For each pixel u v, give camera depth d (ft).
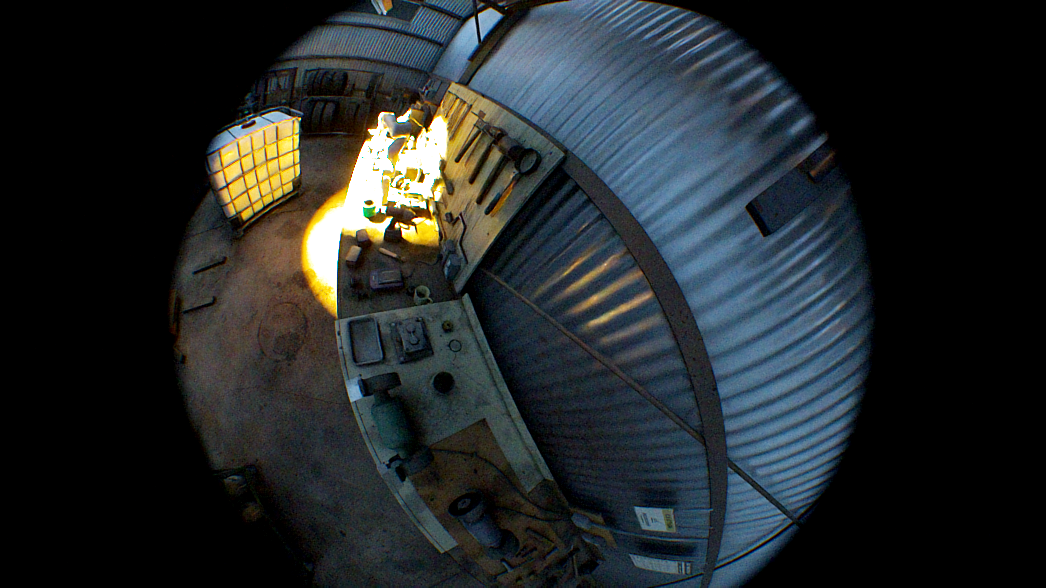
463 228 2.887
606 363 1.757
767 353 0.724
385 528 2.003
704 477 1.036
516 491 2.248
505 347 3.422
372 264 2.813
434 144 3.550
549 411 2.810
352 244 2.645
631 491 1.818
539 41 1.201
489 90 2.437
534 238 2.474
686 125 0.796
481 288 3.692
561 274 2.282
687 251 1.225
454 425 2.356
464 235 2.965
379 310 2.622
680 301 1.128
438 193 3.635
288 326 2.817
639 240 1.279
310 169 4.131
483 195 2.374
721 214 0.924
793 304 0.508
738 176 0.659
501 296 3.248
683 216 1.171
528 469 2.594
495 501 1.988
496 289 3.337
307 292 3.533
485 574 1.032
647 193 1.367
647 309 1.619
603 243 1.813
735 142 0.532
